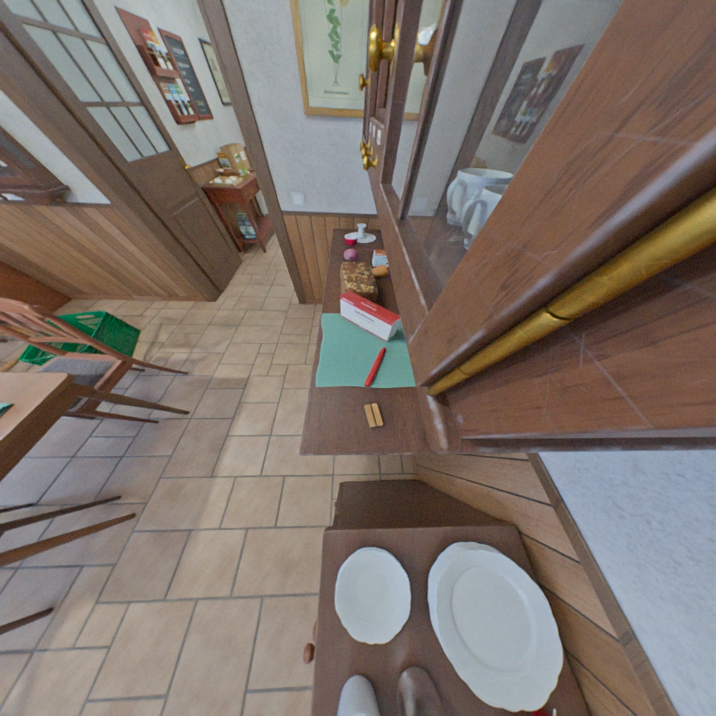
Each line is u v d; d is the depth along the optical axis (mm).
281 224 1353
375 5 430
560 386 63
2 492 1046
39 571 881
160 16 1611
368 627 346
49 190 1077
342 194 1204
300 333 1847
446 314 94
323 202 1243
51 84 918
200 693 716
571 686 330
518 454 461
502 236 60
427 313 121
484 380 98
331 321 751
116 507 1026
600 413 53
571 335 60
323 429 502
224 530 988
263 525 1005
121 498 1049
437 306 104
